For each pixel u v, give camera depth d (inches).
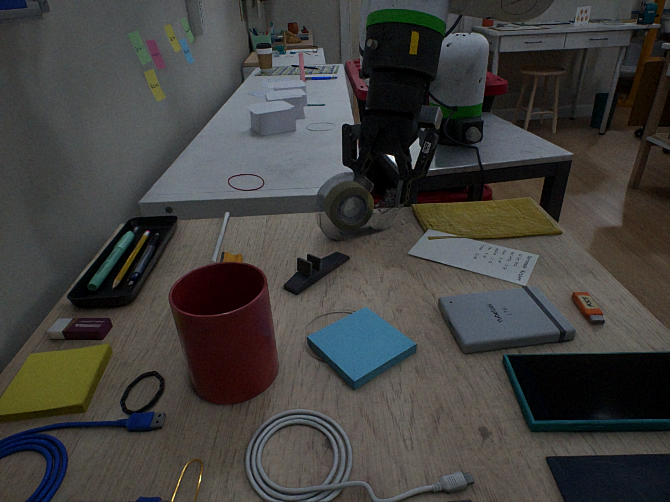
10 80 20.67
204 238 26.09
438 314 19.33
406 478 13.02
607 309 19.18
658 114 91.92
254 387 15.56
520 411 14.86
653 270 72.63
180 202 30.50
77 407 15.37
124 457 13.97
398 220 27.09
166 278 22.60
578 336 17.82
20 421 15.31
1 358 19.07
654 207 91.86
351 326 18.22
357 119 160.40
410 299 20.32
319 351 17.29
